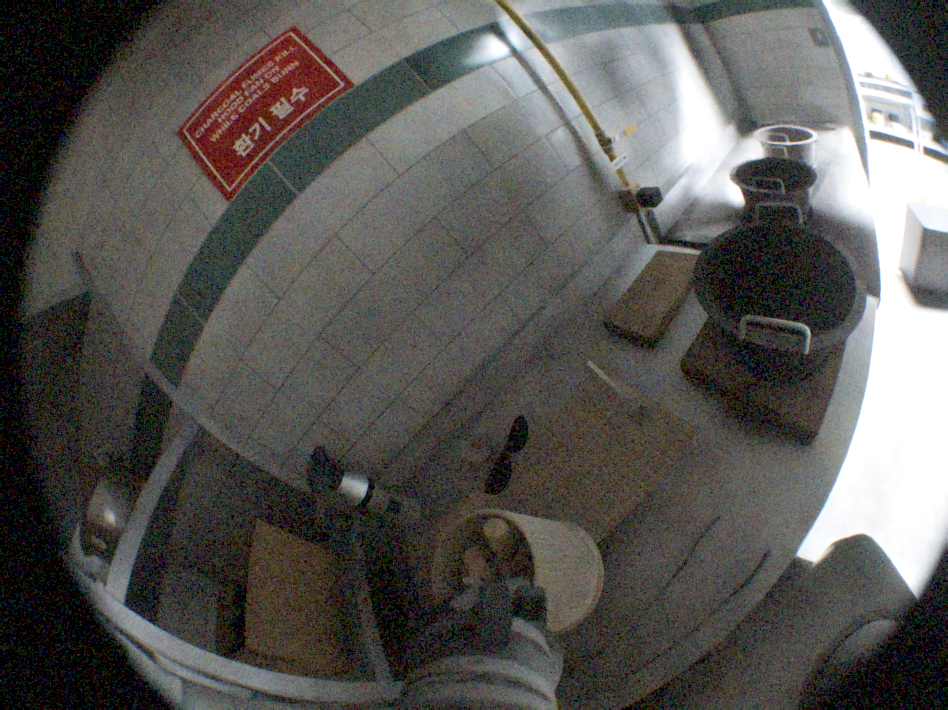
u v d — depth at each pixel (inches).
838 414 6.45
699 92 24.02
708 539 8.22
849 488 13.78
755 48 15.07
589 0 13.75
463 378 23.56
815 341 5.79
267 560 10.93
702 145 27.33
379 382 20.46
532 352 23.85
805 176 11.84
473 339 22.75
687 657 4.73
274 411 17.13
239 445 14.20
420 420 23.12
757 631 3.87
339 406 19.57
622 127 21.48
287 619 8.20
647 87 20.72
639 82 20.12
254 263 13.57
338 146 13.49
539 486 15.69
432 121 15.41
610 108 20.19
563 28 14.96
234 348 14.39
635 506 11.60
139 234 7.19
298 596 10.49
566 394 19.37
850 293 5.38
